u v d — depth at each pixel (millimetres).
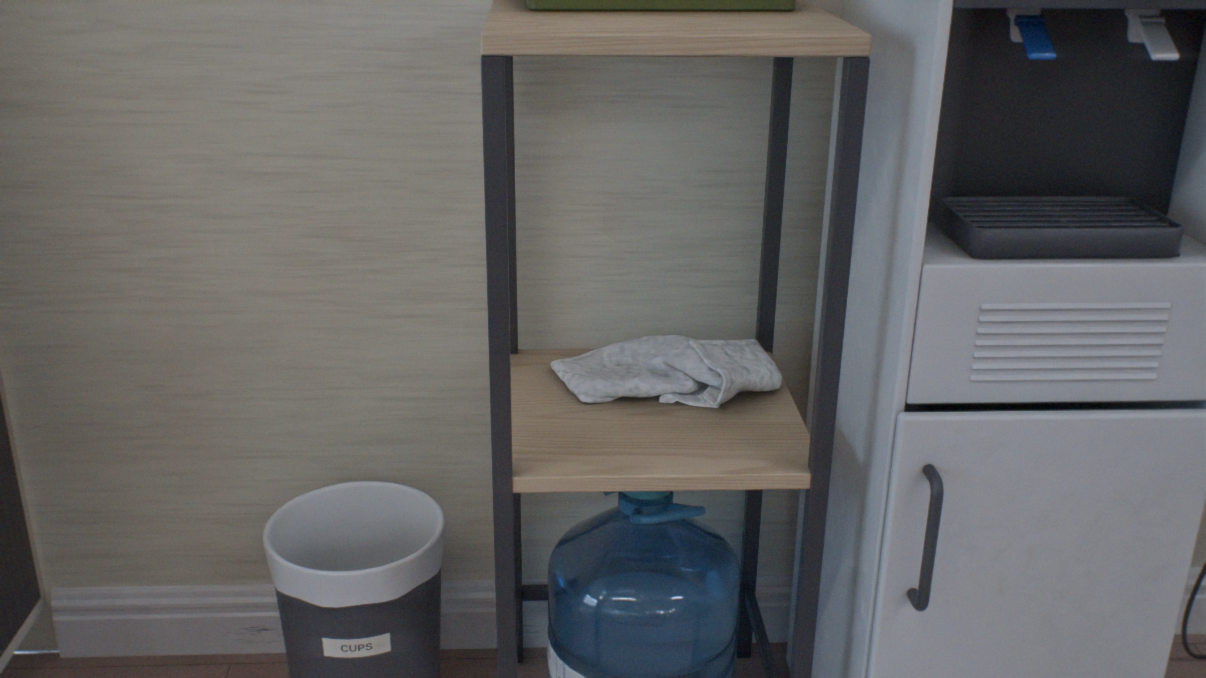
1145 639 1219
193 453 1551
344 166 1417
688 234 1470
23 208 1417
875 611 1199
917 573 1175
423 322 1497
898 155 1102
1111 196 1186
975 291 1082
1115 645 1220
